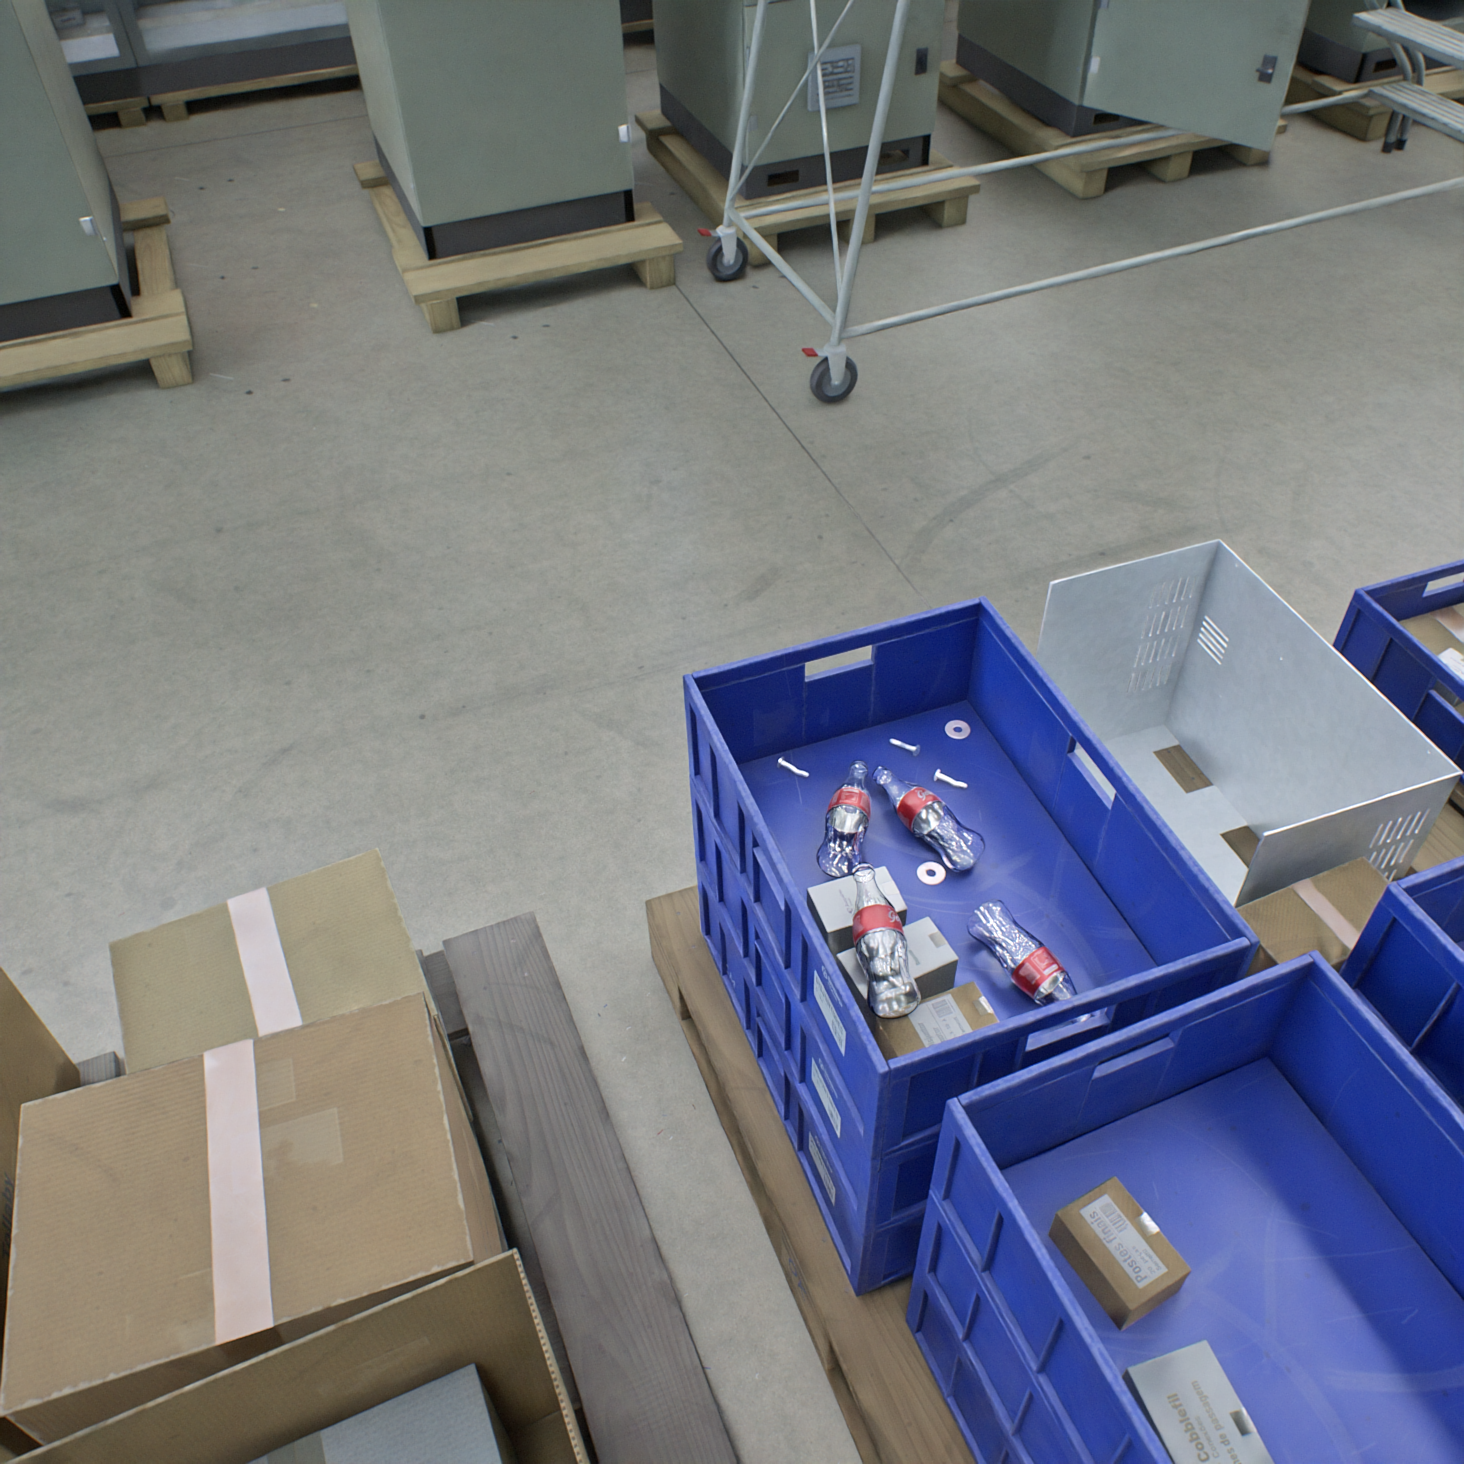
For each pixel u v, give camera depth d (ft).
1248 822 6.530
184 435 10.317
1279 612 5.877
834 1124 4.586
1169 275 11.806
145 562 9.138
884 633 5.138
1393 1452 3.482
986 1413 4.274
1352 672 5.515
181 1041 4.836
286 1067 4.229
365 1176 3.953
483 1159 5.874
